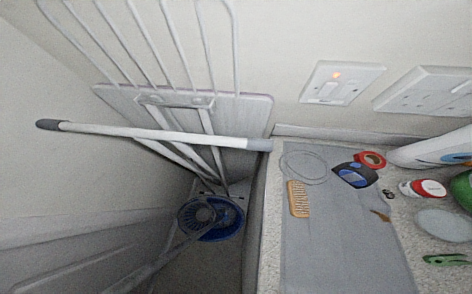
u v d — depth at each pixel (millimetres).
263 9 165
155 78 287
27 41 237
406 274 250
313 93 247
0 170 232
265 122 337
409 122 318
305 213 289
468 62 191
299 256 265
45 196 290
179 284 849
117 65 244
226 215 961
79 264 453
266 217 303
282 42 196
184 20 185
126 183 483
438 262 255
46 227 289
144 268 236
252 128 368
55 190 304
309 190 334
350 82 217
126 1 162
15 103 235
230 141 217
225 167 742
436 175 353
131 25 199
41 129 269
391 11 153
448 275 249
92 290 503
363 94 261
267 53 212
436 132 339
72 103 307
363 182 296
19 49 230
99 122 367
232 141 217
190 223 857
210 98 286
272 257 265
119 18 192
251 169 715
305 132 394
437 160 303
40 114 265
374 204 309
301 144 408
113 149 417
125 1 174
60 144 300
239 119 339
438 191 284
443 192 282
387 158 377
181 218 824
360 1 149
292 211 292
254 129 371
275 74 244
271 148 211
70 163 322
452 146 265
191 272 879
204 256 923
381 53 193
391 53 192
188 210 880
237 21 167
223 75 260
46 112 272
